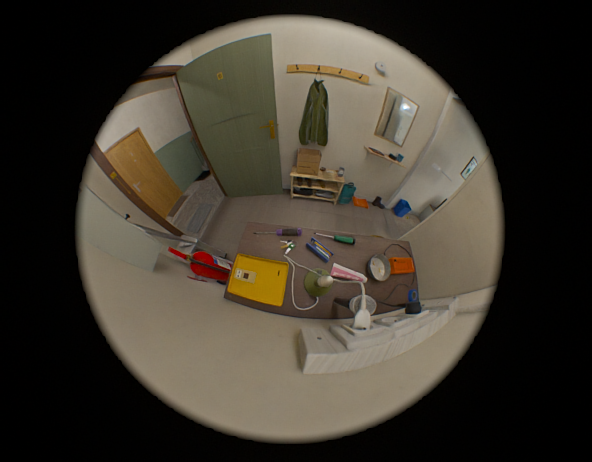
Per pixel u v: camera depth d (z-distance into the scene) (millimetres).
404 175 995
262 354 83
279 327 192
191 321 94
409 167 858
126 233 86
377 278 319
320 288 315
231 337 103
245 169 1269
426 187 924
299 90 543
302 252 402
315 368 56
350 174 1330
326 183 1442
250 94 492
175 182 1705
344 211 1517
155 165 1031
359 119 671
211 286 434
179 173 1743
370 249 394
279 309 300
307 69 321
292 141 1090
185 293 188
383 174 1142
